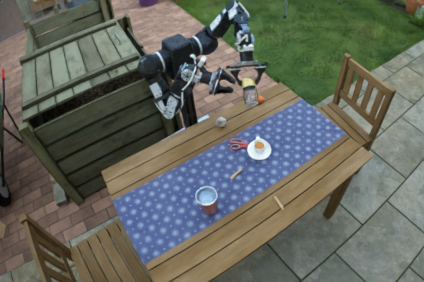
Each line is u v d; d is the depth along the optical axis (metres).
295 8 4.460
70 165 1.637
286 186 1.314
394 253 1.744
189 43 1.234
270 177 1.345
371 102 2.901
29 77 1.555
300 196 1.278
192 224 1.138
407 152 2.428
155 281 0.935
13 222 1.580
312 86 3.023
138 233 1.074
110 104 1.640
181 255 1.031
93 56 1.750
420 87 3.155
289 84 3.027
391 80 3.210
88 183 1.823
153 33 3.697
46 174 1.969
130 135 1.881
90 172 1.790
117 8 4.320
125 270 1.174
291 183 1.328
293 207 1.235
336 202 1.762
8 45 3.471
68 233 1.641
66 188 1.671
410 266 1.666
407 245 1.785
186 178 1.305
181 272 0.978
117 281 1.123
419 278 1.594
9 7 3.405
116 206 1.150
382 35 4.017
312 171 1.384
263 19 4.102
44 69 1.625
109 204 1.874
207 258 1.042
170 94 1.198
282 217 1.196
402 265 1.674
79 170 1.711
